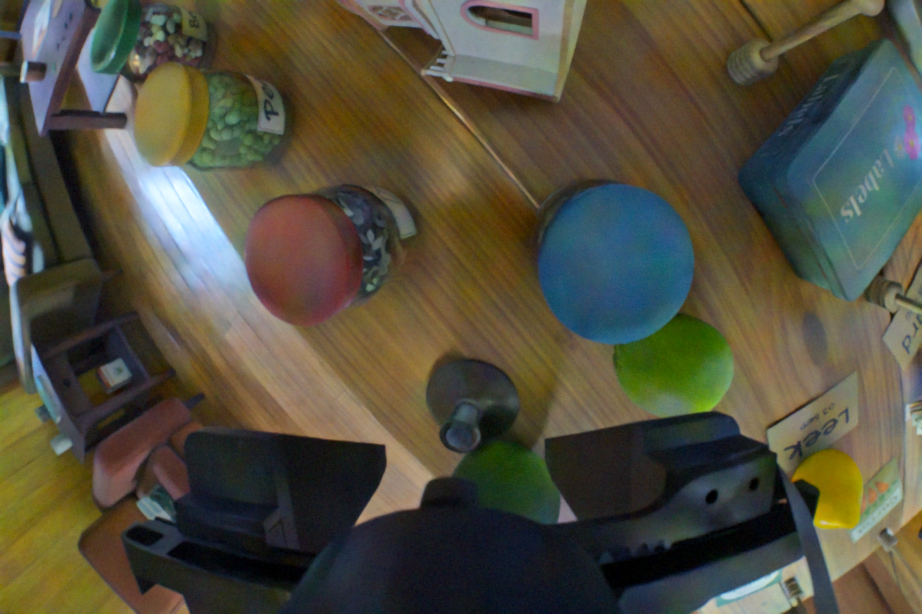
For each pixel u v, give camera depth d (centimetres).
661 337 15.7
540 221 19.4
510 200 19.3
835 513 14.4
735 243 17.6
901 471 18.5
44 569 59.8
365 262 16.2
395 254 18.3
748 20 13.7
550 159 18.3
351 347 23.7
